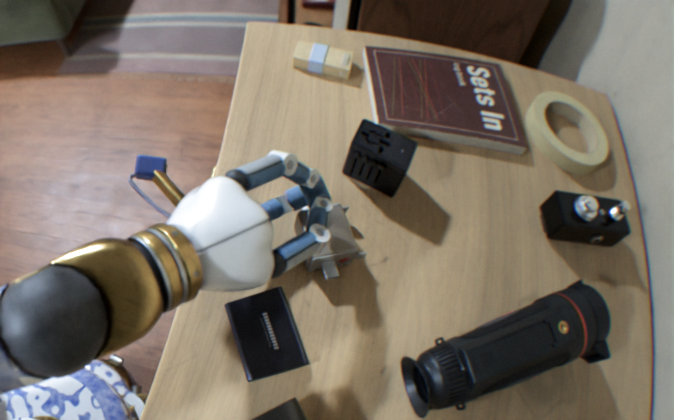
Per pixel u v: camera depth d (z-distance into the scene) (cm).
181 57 149.2
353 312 31.4
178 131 139.5
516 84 27.1
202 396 35.3
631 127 17.9
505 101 26.6
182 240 26.0
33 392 83.9
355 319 31.2
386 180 31.0
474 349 21.5
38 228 151.7
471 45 38.9
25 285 25.6
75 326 24.5
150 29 161.5
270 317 33.8
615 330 17.7
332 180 35.5
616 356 17.3
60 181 154.5
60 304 24.5
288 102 39.9
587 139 21.5
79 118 161.2
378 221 32.3
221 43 143.2
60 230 147.3
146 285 25.6
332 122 37.0
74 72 171.2
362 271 31.9
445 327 27.0
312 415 30.6
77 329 24.5
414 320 28.6
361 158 31.4
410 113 31.8
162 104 146.2
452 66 30.4
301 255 26.8
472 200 28.1
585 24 22.2
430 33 42.1
